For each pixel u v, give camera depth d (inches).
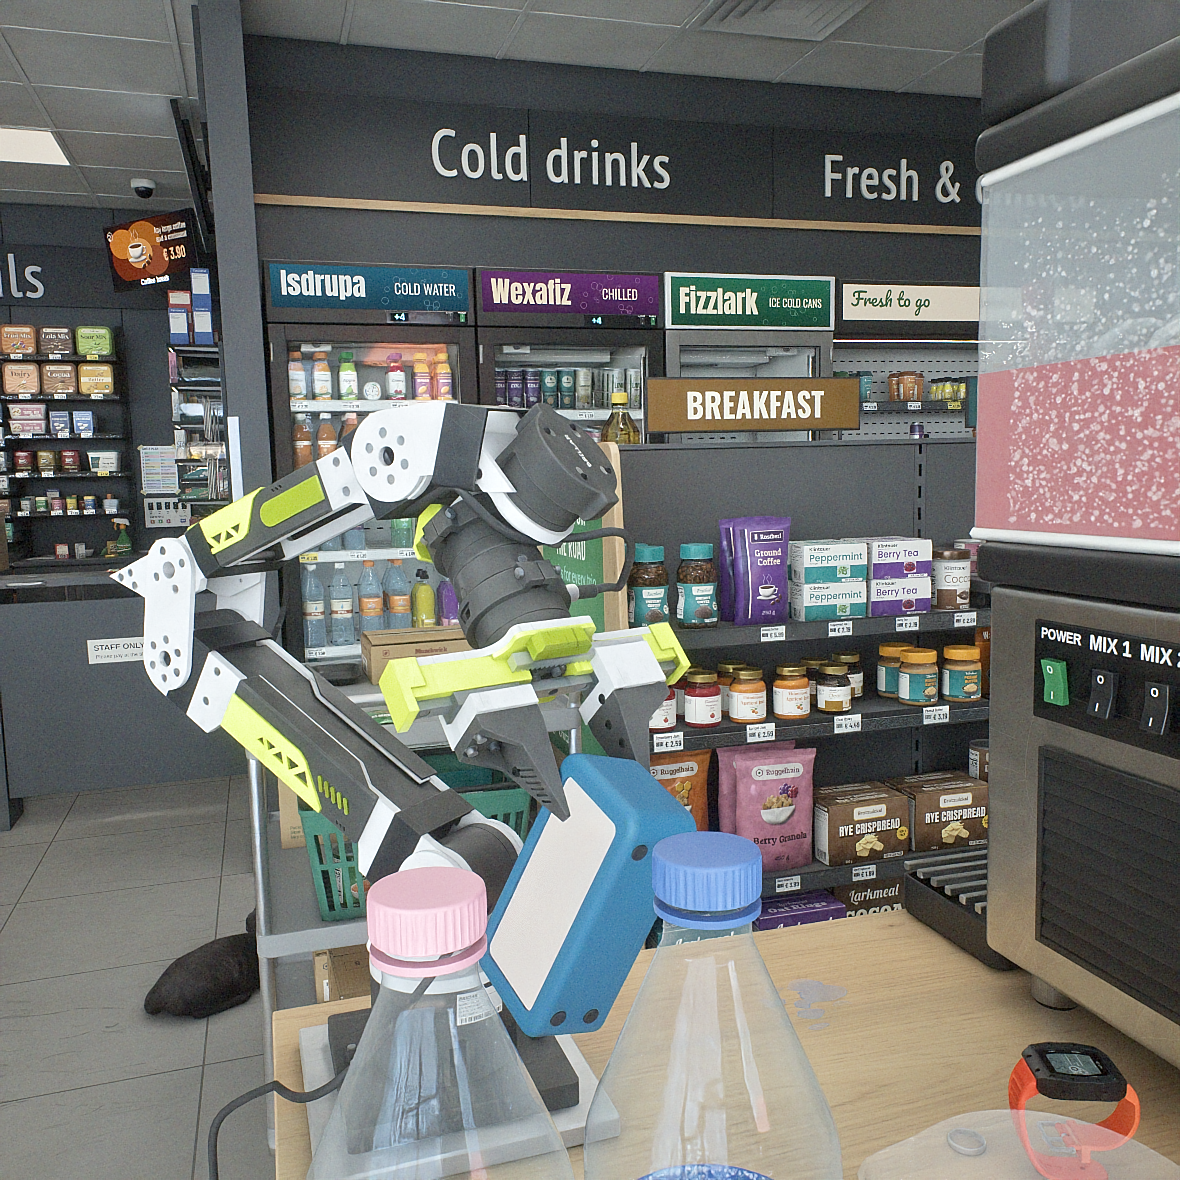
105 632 163.18
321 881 76.40
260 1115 88.19
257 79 158.83
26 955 119.32
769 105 182.27
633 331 151.35
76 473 246.27
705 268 182.03
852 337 164.30
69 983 112.34
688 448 90.83
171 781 168.25
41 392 247.96
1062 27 28.68
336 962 84.87
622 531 25.23
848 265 189.69
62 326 243.97
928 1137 25.89
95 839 156.85
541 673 23.82
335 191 162.87
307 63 160.57
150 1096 91.45
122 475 248.82
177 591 29.25
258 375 134.82
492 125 168.59
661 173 176.74
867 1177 24.50
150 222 218.63
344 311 139.46
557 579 23.99
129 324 259.90
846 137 186.22
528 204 171.51
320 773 27.53
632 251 178.02
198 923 126.20
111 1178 81.10
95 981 112.57
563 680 23.96
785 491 94.05
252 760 71.87
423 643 93.74
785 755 84.71
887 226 190.04
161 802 173.75
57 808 172.30
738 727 82.29
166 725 167.14
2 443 241.24
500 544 24.51
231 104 130.75
